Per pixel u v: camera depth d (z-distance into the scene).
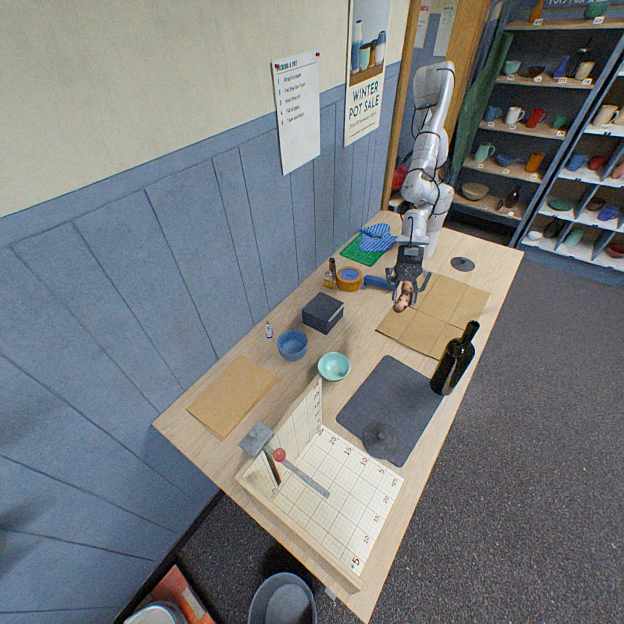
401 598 1.320
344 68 1.002
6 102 0.447
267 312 1.232
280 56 0.783
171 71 0.596
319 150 1.063
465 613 1.289
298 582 1.251
